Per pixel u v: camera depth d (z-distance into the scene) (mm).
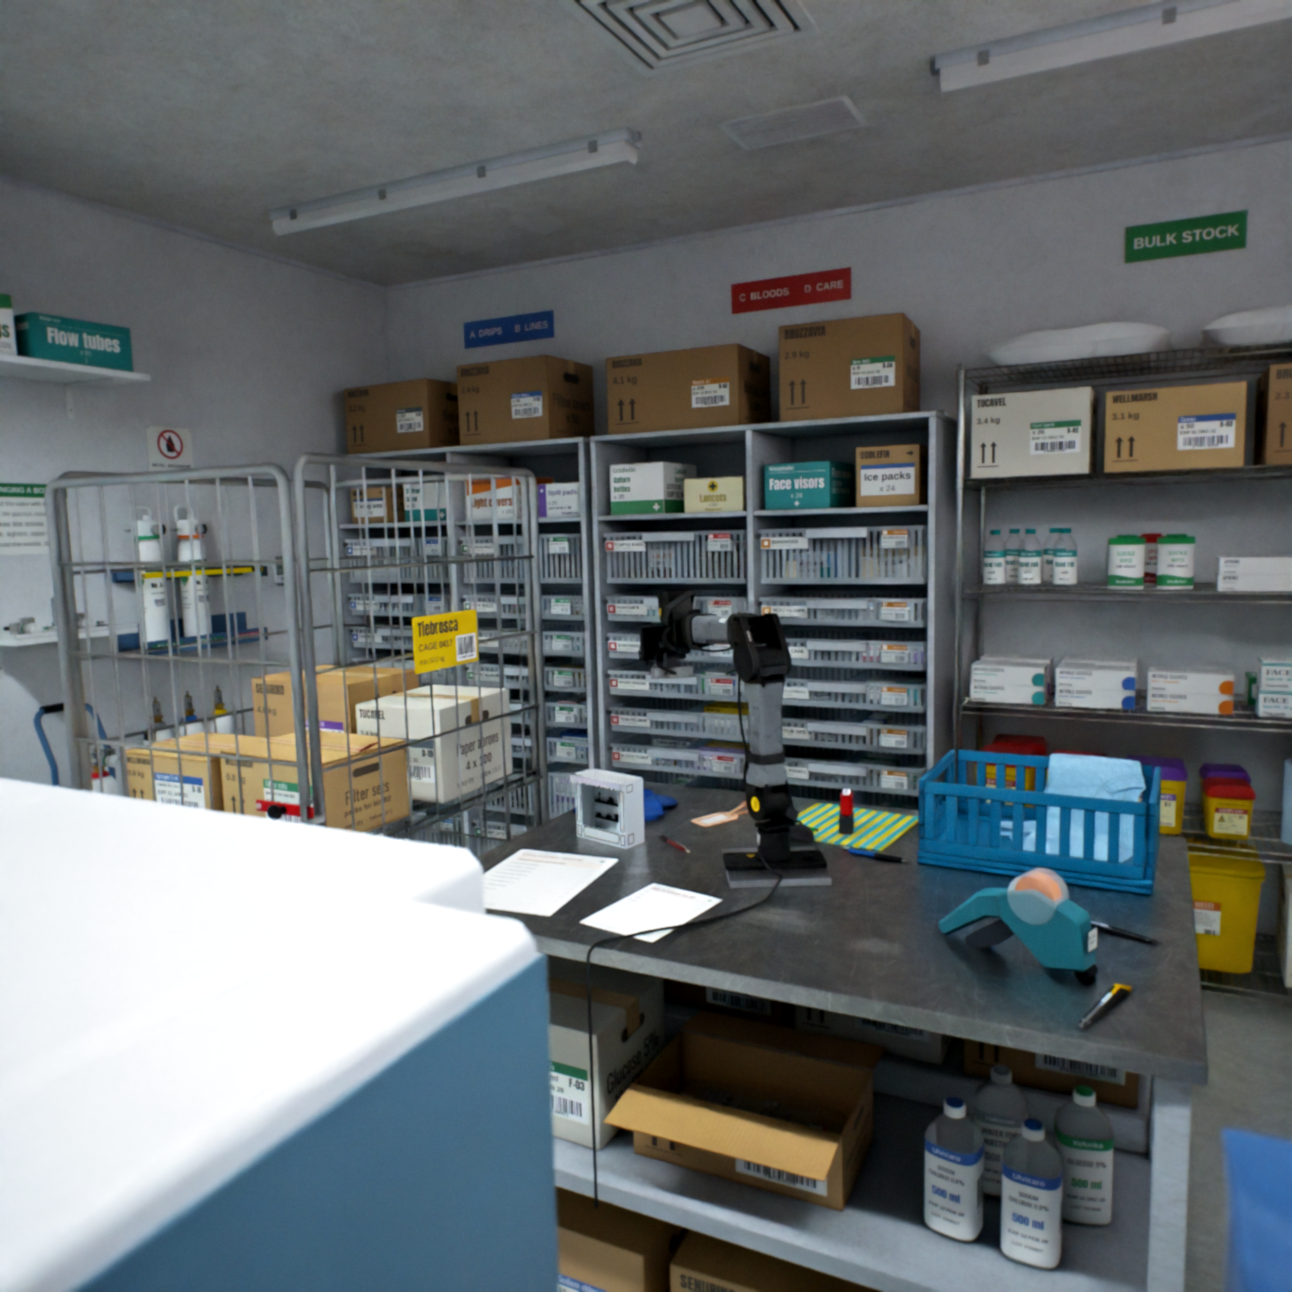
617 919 1650
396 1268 197
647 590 4347
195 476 1892
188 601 3830
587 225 3965
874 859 1914
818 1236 1481
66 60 2499
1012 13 2388
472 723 2311
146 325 3745
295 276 4381
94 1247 141
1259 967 3488
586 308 4395
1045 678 3308
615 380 3875
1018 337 3210
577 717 4325
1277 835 3423
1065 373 3376
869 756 3850
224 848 306
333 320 4589
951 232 3677
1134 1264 1410
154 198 3523
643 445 4172
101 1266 142
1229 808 3095
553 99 2799
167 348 3827
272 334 4277
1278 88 2850
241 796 1945
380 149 3129
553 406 4055
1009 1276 1393
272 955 231
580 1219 1749
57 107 2767
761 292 4024
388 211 3458
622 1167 1653
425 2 2270
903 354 3389
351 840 310
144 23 2330
